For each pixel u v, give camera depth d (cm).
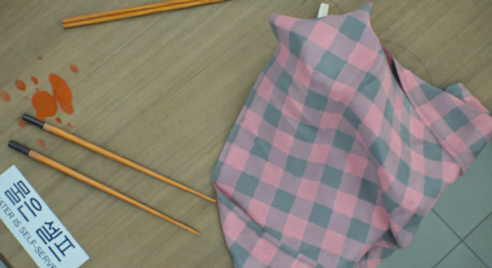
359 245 93.4
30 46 98.6
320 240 93.6
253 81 97.9
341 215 93.7
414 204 91.4
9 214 94.0
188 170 95.4
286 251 93.2
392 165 89.2
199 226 94.0
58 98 97.1
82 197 94.6
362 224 93.3
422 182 92.1
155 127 96.5
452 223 170.8
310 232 93.8
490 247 169.7
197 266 92.9
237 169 95.4
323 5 99.8
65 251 93.1
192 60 98.4
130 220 94.0
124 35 99.1
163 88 97.6
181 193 94.8
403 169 90.5
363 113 86.6
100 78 97.8
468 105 96.1
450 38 99.4
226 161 95.5
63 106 96.9
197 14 99.8
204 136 96.3
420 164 93.0
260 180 94.9
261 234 93.5
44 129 95.9
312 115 88.7
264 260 92.9
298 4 100.2
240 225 93.0
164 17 99.6
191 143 96.1
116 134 96.3
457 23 99.9
